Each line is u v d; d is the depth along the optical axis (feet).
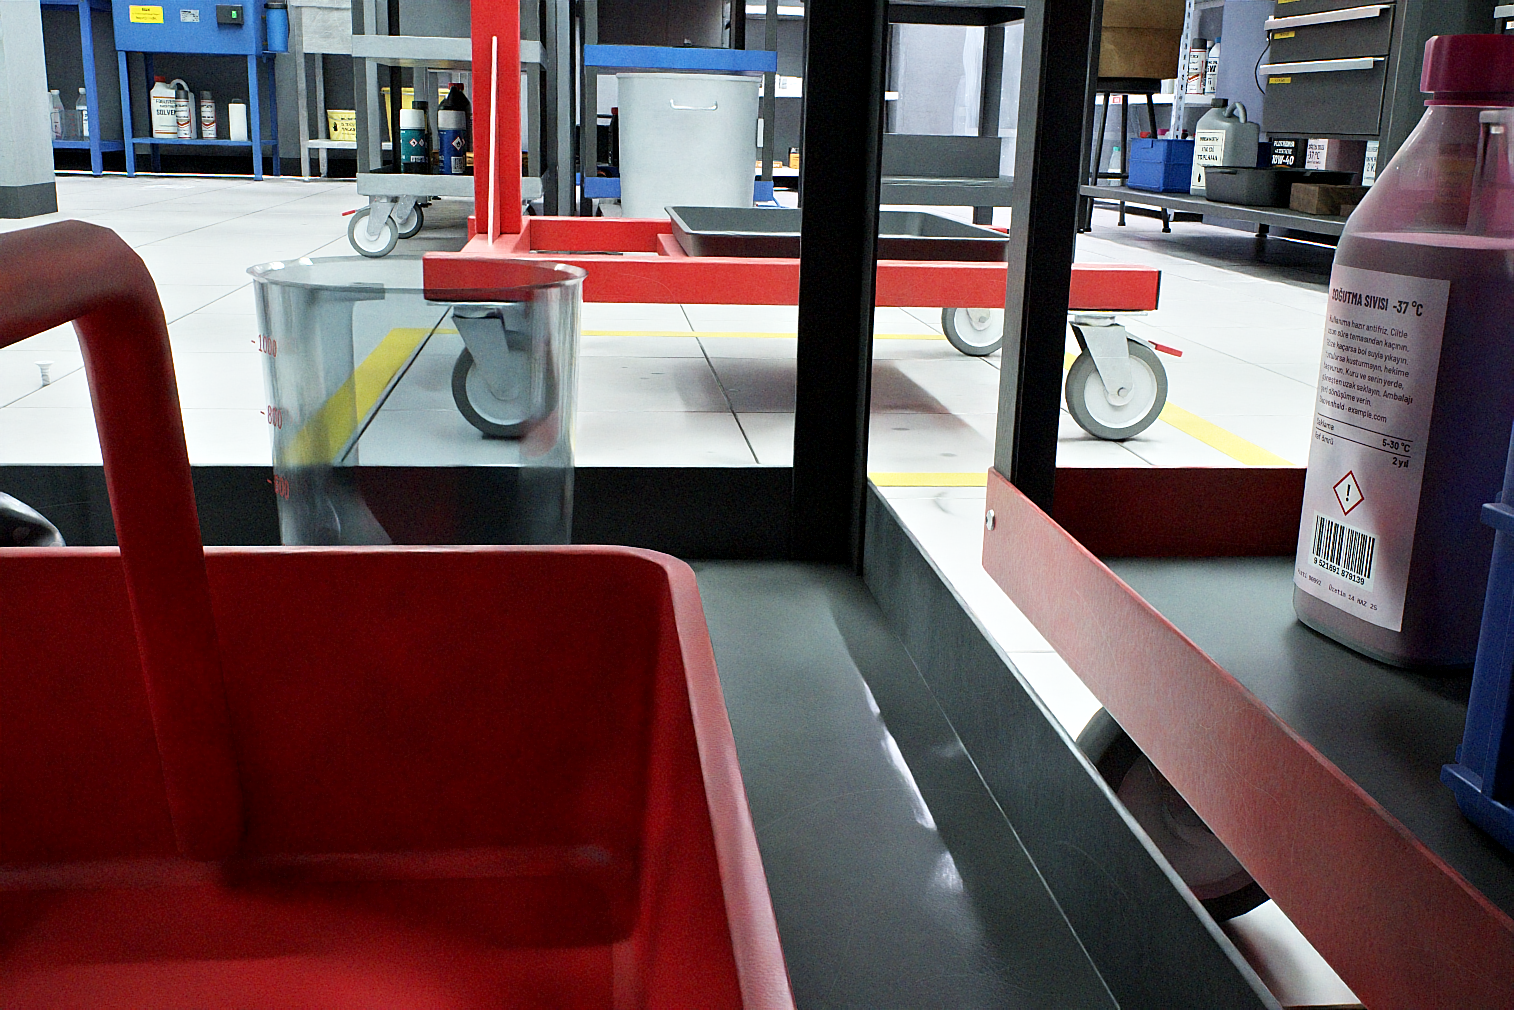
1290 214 12.475
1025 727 1.411
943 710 1.734
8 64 15.060
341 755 1.294
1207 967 0.997
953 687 1.688
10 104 15.111
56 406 6.056
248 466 2.200
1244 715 1.414
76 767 1.270
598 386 6.848
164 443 1.060
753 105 11.359
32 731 1.261
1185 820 2.248
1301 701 1.799
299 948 1.186
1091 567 1.843
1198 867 2.316
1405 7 10.526
